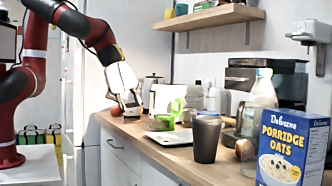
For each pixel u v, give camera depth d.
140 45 1.726
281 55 1.104
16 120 2.979
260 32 1.201
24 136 2.775
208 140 0.752
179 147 0.929
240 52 1.319
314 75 0.815
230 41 1.380
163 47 1.808
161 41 1.796
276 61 0.837
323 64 0.778
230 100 1.307
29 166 0.972
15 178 0.850
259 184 0.598
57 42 3.124
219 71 1.463
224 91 1.238
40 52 1.114
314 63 0.814
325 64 0.778
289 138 0.516
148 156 1.033
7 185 0.806
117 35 1.644
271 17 1.141
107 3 1.590
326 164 0.705
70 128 1.676
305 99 1.006
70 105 1.652
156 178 0.977
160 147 0.921
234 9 1.071
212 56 1.512
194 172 0.701
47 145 1.260
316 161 0.490
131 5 1.666
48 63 3.099
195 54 1.654
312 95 0.824
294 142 0.503
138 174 1.122
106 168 1.531
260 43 1.204
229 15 1.147
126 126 1.229
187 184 0.799
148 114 1.469
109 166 1.478
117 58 0.967
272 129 0.564
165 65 1.830
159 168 0.955
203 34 1.579
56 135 2.949
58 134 2.960
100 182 1.688
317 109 0.807
